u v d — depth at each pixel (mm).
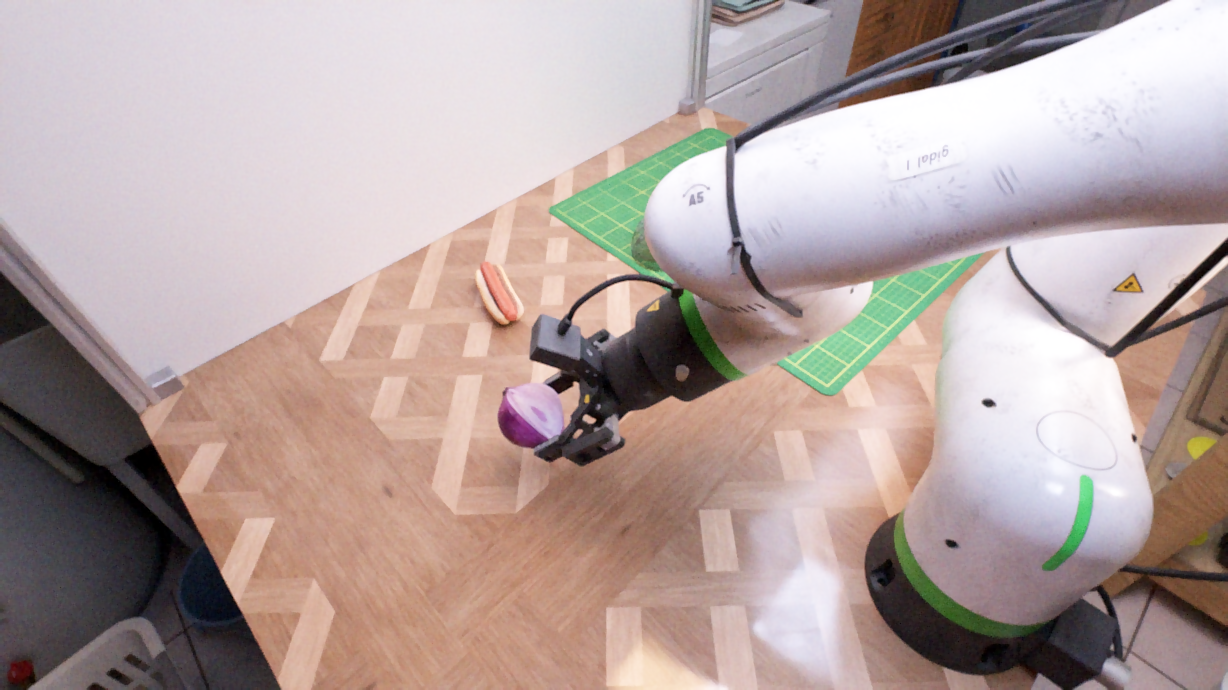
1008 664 525
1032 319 504
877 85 377
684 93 1332
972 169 283
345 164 852
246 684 1351
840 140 316
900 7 2463
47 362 975
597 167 1189
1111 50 257
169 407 790
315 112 789
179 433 759
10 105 582
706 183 360
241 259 812
